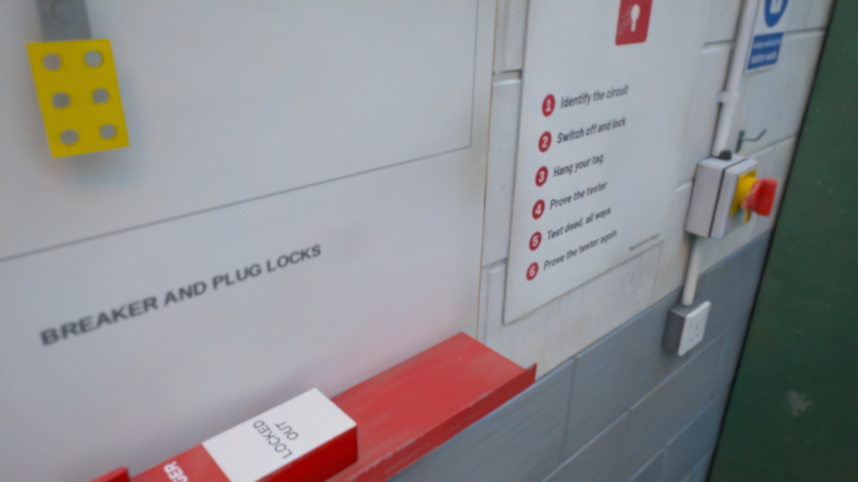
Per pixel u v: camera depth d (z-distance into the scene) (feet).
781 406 5.061
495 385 2.023
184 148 1.383
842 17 4.085
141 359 1.468
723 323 4.681
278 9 1.433
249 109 1.461
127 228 1.351
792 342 4.864
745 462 5.432
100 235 1.316
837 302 4.547
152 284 1.429
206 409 1.639
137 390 1.486
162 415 1.554
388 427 1.829
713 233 3.462
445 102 1.894
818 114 4.331
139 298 1.418
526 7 2.084
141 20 1.242
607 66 2.501
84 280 1.322
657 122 2.940
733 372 5.315
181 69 1.325
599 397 3.517
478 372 2.086
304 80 1.537
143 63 1.270
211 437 1.679
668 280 3.681
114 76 1.176
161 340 1.489
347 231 1.784
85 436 1.432
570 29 2.261
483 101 2.010
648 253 3.370
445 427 1.800
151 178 1.353
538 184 2.425
